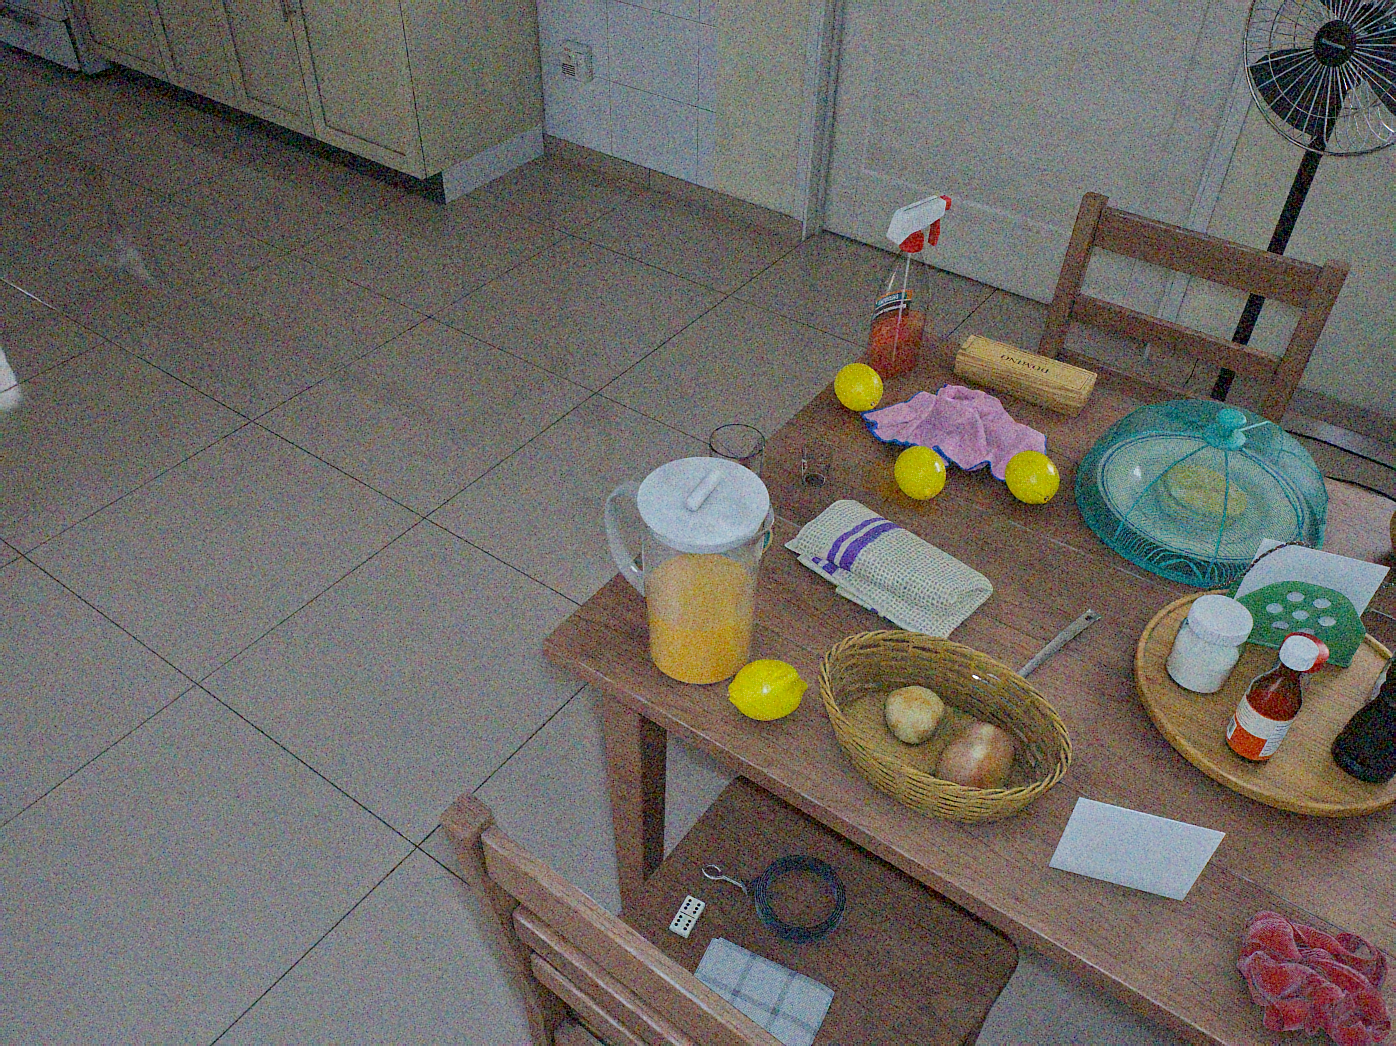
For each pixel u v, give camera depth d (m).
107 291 3.278
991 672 1.185
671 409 2.887
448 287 3.316
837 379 1.608
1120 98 2.842
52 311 3.195
